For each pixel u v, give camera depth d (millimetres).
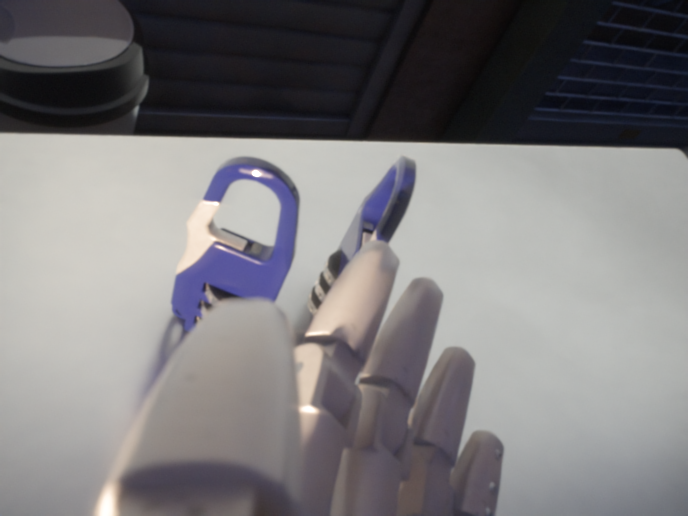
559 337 252
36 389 170
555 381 237
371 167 277
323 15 1499
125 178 226
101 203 215
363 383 135
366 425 121
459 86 1791
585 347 254
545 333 251
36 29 1001
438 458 136
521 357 238
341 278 129
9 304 182
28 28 999
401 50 1635
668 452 235
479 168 306
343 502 111
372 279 127
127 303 195
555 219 301
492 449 152
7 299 183
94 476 161
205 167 243
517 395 226
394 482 117
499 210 290
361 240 179
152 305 198
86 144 229
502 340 240
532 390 230
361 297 124
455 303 244
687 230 337
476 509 141
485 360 231
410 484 129
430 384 148
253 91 1634
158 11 1356
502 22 1634
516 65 1602
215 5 1383
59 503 155
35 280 189
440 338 230
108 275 199
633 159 365
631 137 2418
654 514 215
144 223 216
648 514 214
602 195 329
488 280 259
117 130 1122
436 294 149
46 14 1024
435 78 1731
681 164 382
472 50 1685
